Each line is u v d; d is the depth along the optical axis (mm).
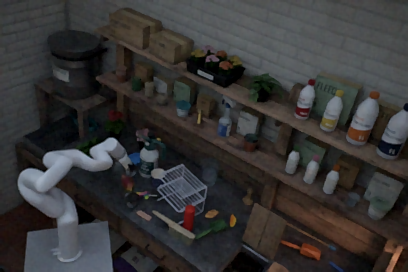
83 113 2939
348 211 2078
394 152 1861
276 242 2255
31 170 1987
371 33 1927
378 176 2067
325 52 2084
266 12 2183
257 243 2324
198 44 2533
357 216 2058
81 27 3127
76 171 2704
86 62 2895
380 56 1941
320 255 2394
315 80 2062
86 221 3550
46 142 3288
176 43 2357
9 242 3321
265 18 2201
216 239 2389
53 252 2332
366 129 1892
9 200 3501
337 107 1936
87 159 2124
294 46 2169
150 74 2784
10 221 3478
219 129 2419
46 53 3158
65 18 3161
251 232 2330
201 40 2507
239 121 2448
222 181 2783
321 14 2024
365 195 2150
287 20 2132
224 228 2417
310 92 1993
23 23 2914
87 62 2901
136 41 2487
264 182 2613
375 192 2112
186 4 2472
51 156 2004
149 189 2645
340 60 2056
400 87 1947
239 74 2303
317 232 2573
